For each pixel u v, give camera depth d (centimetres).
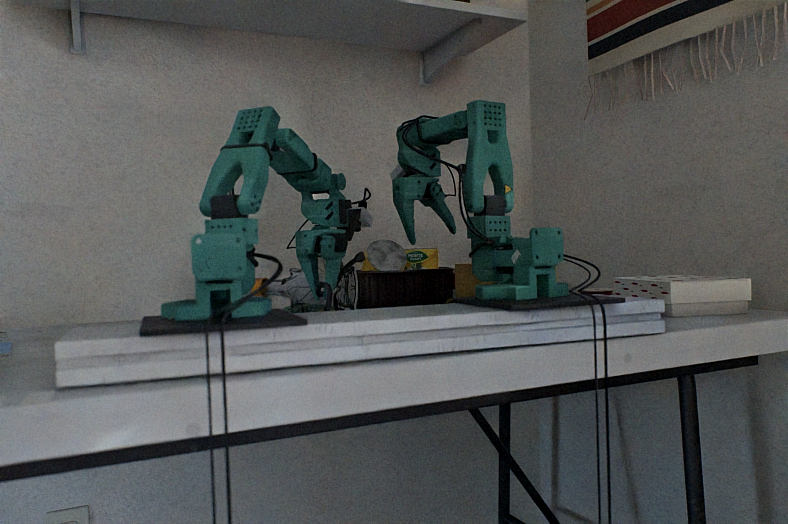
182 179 122.2
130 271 118.5
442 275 115.4
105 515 117.0
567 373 70.8
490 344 67.5
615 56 128.7
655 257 123.3
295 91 131.5
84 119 115.0
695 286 92.5
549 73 149.5
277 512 130.6
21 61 110.8
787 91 98.7
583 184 140.6
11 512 110.7
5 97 109.8
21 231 111.0
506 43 153.4
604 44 131.6
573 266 144.6
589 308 71.7
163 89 120.6
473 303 75.4
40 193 112.2
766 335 84.9
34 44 111.6
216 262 61.4
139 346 55.6
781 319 86.3
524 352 68.3
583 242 141.3
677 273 118.8
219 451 125.6
